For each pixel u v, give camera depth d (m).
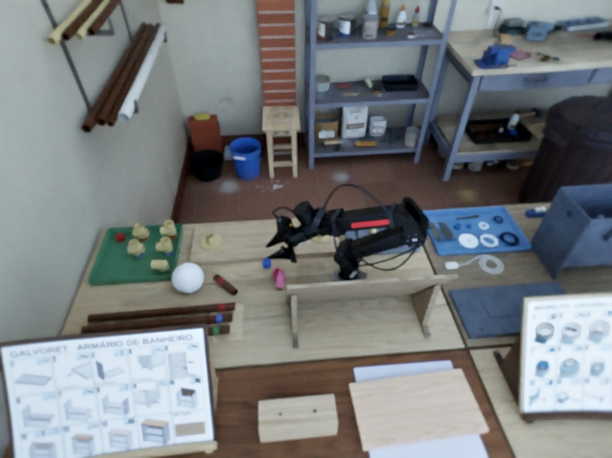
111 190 1.706
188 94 3.072
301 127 3.342
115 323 1.228
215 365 1.171
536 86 2.637
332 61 3.002
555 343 1.034
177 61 2.905
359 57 3.001
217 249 1.468
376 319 1.282
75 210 1.397
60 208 1.304
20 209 1.108
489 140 3.006
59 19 1.393
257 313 1.296
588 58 2.551
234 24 2.774
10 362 0.922
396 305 1.321
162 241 1.444
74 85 1.452
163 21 2.725
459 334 1.247
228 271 1.421
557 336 1.031
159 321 1.229
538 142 3.039
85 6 1.493
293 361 1.187
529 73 2.572
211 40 2.830
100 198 1.596
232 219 2.782
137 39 2.018
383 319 1.282
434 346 1.217
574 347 1.040
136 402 0.969
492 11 2.842
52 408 0.954
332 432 1.025
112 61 1.815
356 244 1.266
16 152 1.109
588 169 2.419
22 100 1.154
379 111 3.312
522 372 1.042
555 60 2.544
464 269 1.433
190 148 3.342
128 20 2.065
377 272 1.420
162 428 0.989
